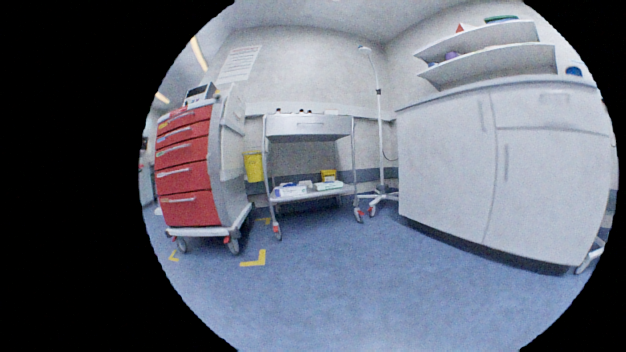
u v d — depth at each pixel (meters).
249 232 0.752
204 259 0.277
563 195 0.216
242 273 0.353
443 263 0.553
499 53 0.433
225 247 0.484
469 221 0.578
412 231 0.914
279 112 0.725
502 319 0.132
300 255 0.624
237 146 0.674
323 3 0.535
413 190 0.869
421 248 0.707
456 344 0.111
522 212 0.369
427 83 1.235
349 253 0.687
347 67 1.378
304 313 0.264
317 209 1.369
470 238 0.569
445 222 0.693
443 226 0.704
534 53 0.229
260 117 0.987
